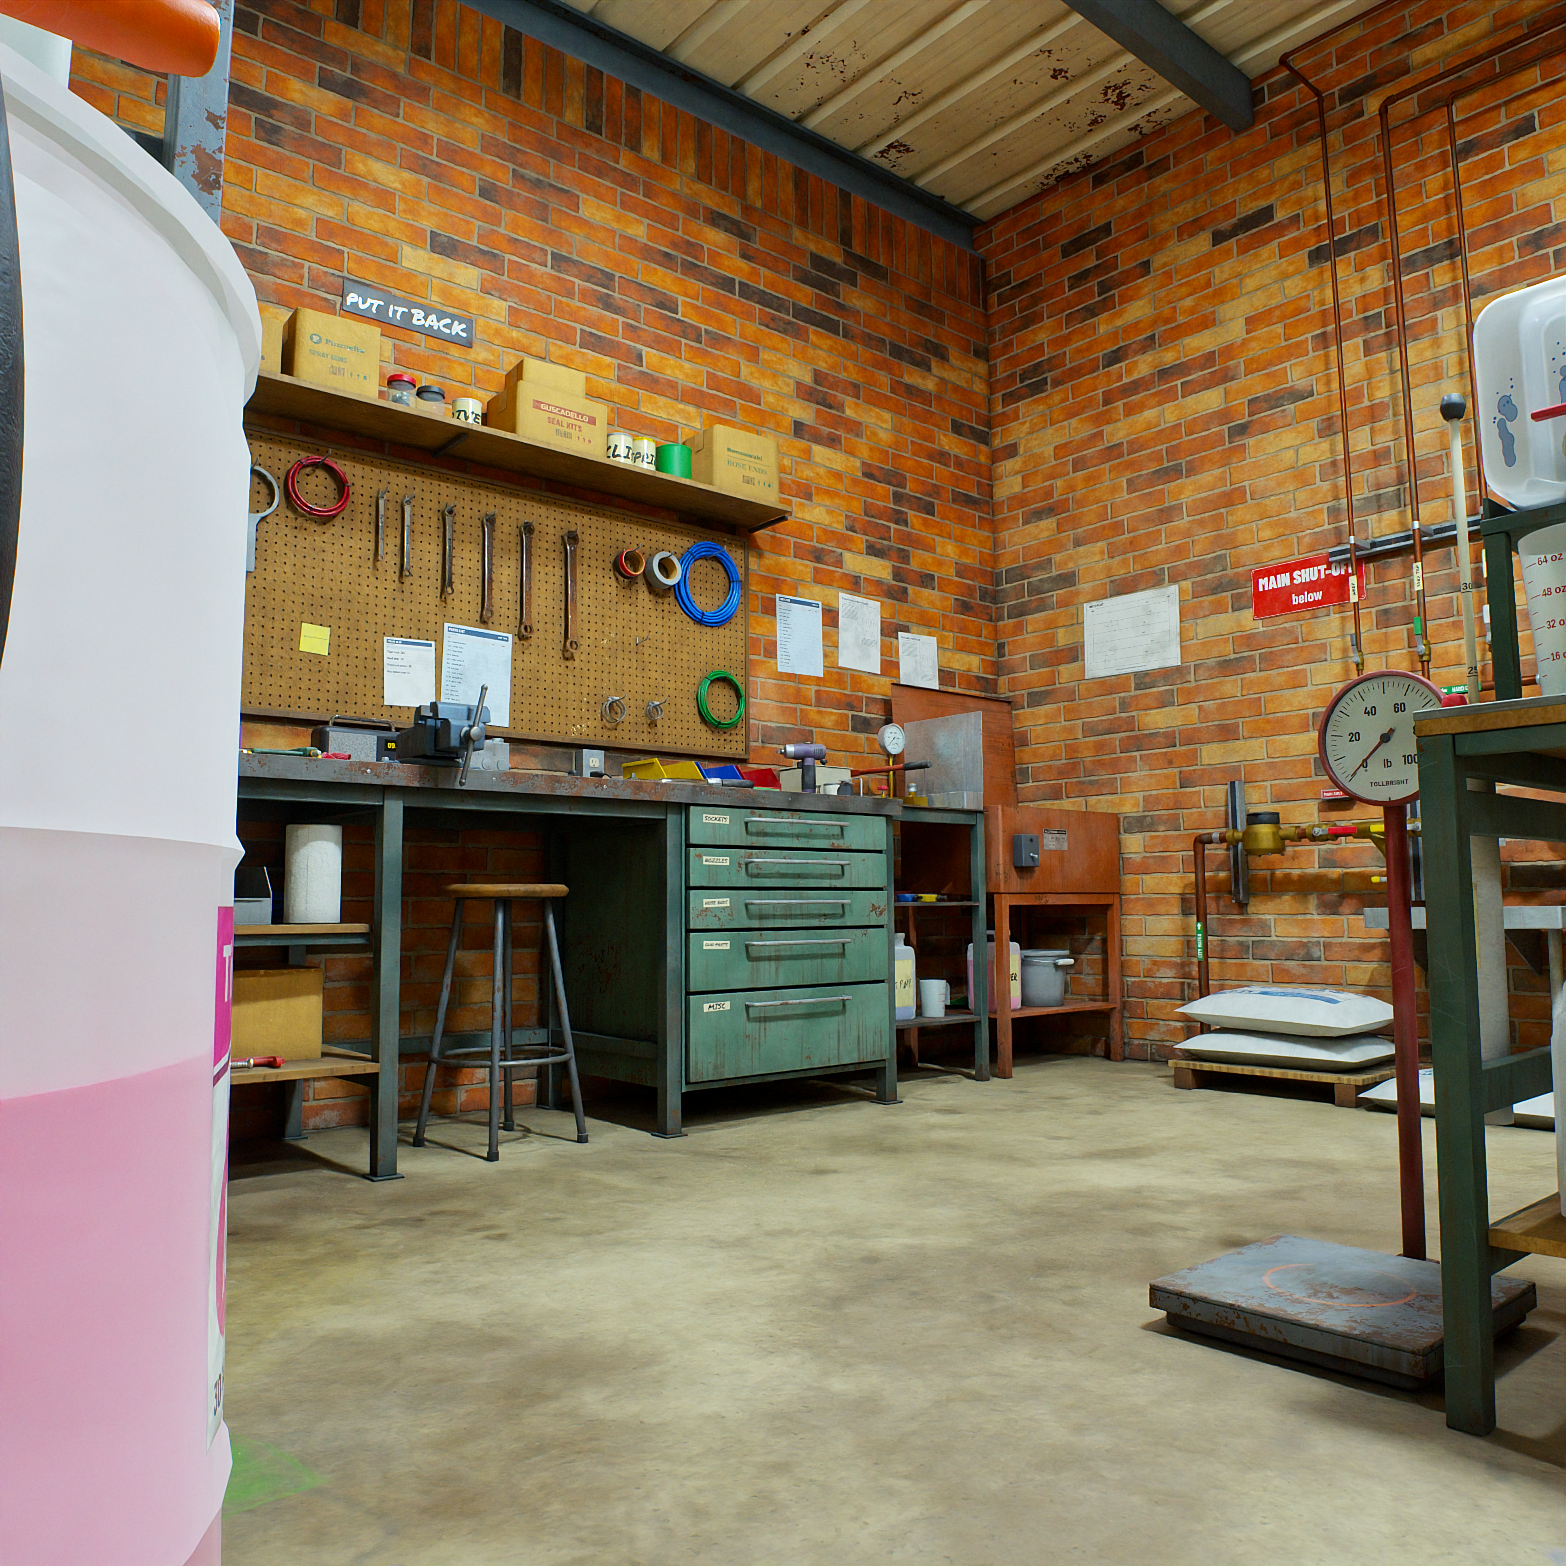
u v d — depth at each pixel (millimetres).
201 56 426
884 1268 1976
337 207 3445
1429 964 1379
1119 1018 4556
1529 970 3546
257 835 3176
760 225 4491
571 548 3802
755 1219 2296
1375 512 3973
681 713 4086
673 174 4245
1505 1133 3014
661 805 3196
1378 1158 2756
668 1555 1092
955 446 5100
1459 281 3799
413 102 3622
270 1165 2781
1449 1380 1331
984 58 4290
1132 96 4495
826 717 4507
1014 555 5126
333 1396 1454
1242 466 4348
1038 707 4986
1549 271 3598
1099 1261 1999
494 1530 1137
